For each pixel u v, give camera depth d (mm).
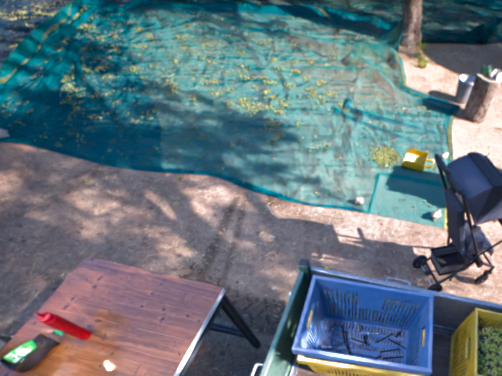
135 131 3022
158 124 3114
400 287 1171
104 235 2336
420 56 4549
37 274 2114
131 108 3217
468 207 1486
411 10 4345
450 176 1406
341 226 2605
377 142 3288
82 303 1238
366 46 4349
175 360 1151
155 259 2265
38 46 3639
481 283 2417
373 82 4002
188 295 1299
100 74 3510
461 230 1735
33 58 3474
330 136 3270
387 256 2475
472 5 6015
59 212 2416
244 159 2945
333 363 1009
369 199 2804
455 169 1511
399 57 4268
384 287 1068
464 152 3345
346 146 3212
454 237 1885
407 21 4459
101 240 2309
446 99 3936
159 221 2457
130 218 2448
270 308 2136
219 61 3919
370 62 4092
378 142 3290
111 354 1142
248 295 2173
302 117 3424
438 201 2880
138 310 1244
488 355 1159
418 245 2568
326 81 3892
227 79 3701
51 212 2409
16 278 2084
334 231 2568
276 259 2362
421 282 2369
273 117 3362
